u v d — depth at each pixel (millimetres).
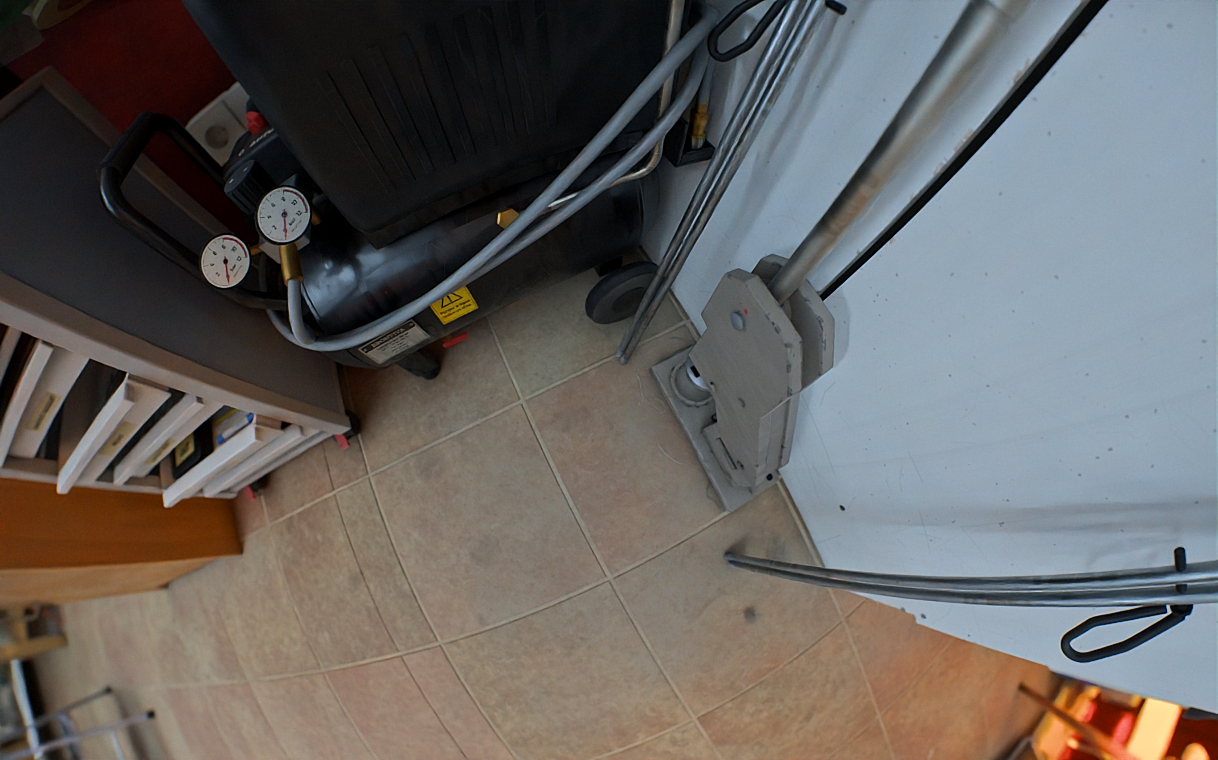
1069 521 87
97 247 84
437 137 180
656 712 379
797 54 127
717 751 348
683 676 400
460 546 461
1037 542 112
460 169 214
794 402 332
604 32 159
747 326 273
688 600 441
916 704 332
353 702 352
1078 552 77
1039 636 95
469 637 416
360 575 435
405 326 337
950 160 119
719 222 376
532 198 314
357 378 538
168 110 155
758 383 295
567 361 551
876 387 257
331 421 402
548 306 581
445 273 320
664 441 515
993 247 115
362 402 525
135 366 125
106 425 109
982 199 109
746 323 273
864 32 113
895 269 194
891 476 268
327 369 445
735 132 196
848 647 398
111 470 163
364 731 332
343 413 445
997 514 150
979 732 259
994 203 103
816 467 396
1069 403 88
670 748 354
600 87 200
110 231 95
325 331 292
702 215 262
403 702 365
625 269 449
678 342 563
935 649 371
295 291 204
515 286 382
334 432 427
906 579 177
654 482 496
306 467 485
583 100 206
